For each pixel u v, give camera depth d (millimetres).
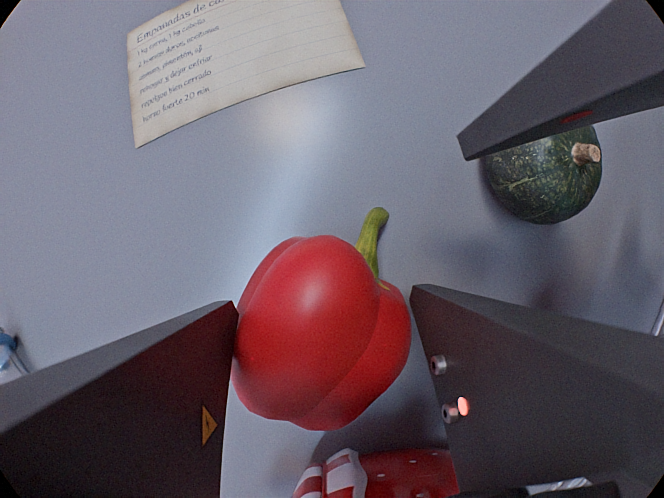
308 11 129
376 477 109
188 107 136
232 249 147
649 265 150
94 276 150
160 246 147
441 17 129
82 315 154
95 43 127
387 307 92
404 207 145
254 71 134
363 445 165
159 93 134
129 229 146
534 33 128
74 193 142
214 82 134
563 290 152
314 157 141
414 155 141
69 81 130
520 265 149
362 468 116
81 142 137
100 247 147
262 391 83
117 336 155
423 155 141
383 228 146
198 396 62
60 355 159
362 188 144
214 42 131
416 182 143
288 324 76
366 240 114
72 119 135
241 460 168
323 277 77
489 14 127
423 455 125
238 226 146
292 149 141
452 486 97
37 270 149
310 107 138
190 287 150
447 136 140
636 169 139
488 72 134
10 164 137
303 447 165
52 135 136
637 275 151
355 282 80
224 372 82
